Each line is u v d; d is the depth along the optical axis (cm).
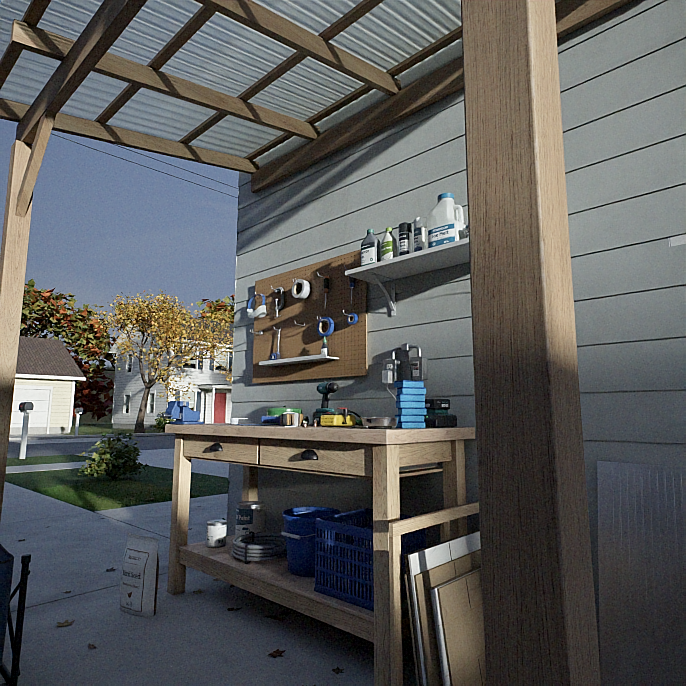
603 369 183.5
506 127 58.5
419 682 151.2
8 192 237.5
